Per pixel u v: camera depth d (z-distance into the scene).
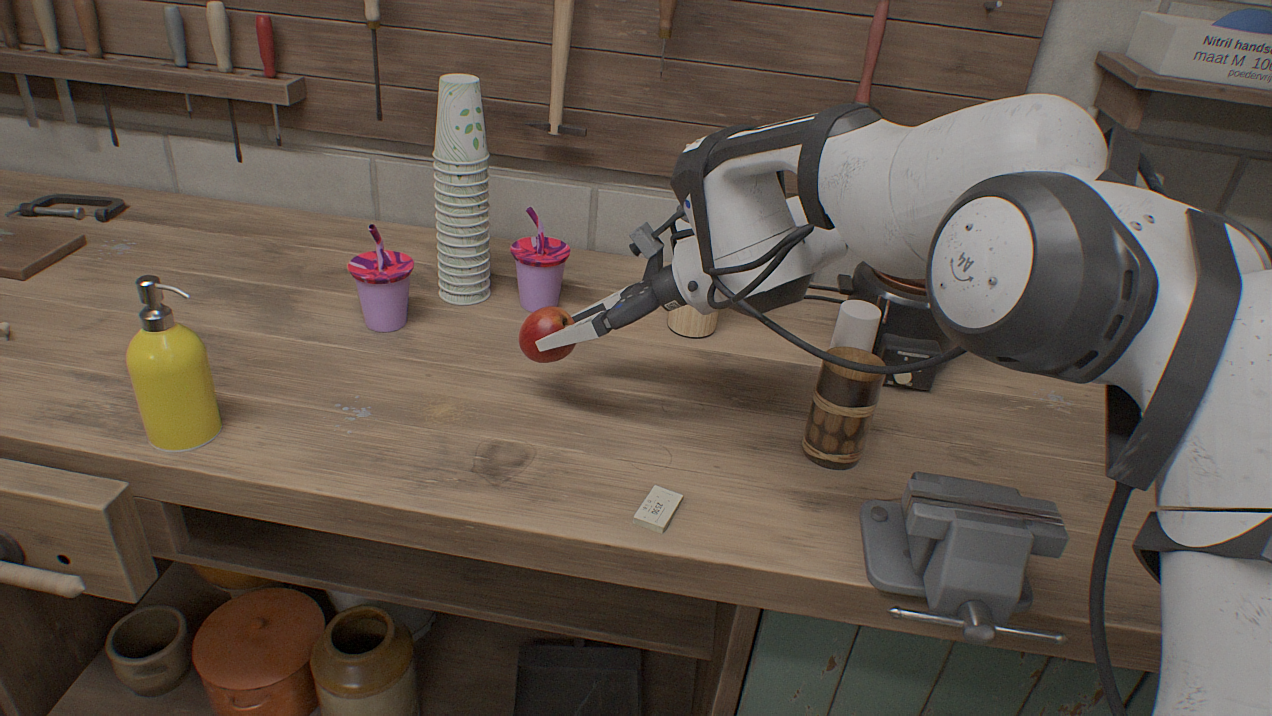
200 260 1.317
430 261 1.381
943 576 0.759
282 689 1.385
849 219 0.607
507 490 0.922
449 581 1.300
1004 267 0.399
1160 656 0.837
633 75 1.282
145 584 0.933
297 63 1.350
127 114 1.468
